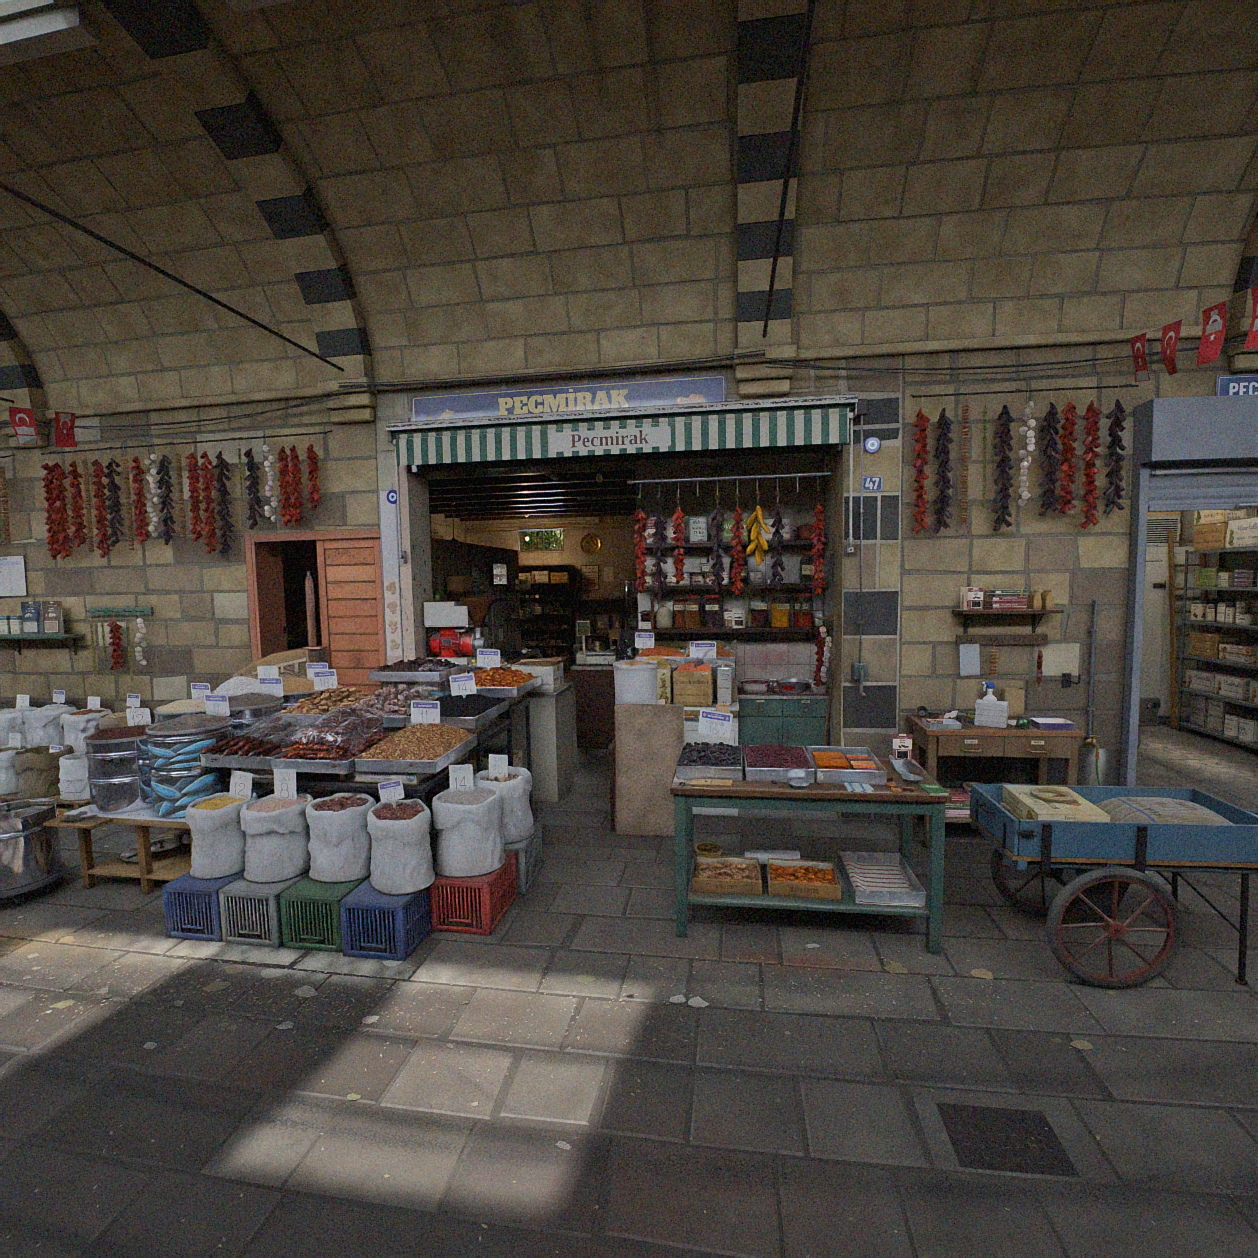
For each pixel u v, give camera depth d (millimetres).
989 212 3881
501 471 4956
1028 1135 1919
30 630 5405
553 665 5042
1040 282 4049
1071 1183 1762
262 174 3915
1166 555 7085
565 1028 2464
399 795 3186
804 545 5647
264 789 3996
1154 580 7056
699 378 4462
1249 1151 1824
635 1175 1831
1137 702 4133
